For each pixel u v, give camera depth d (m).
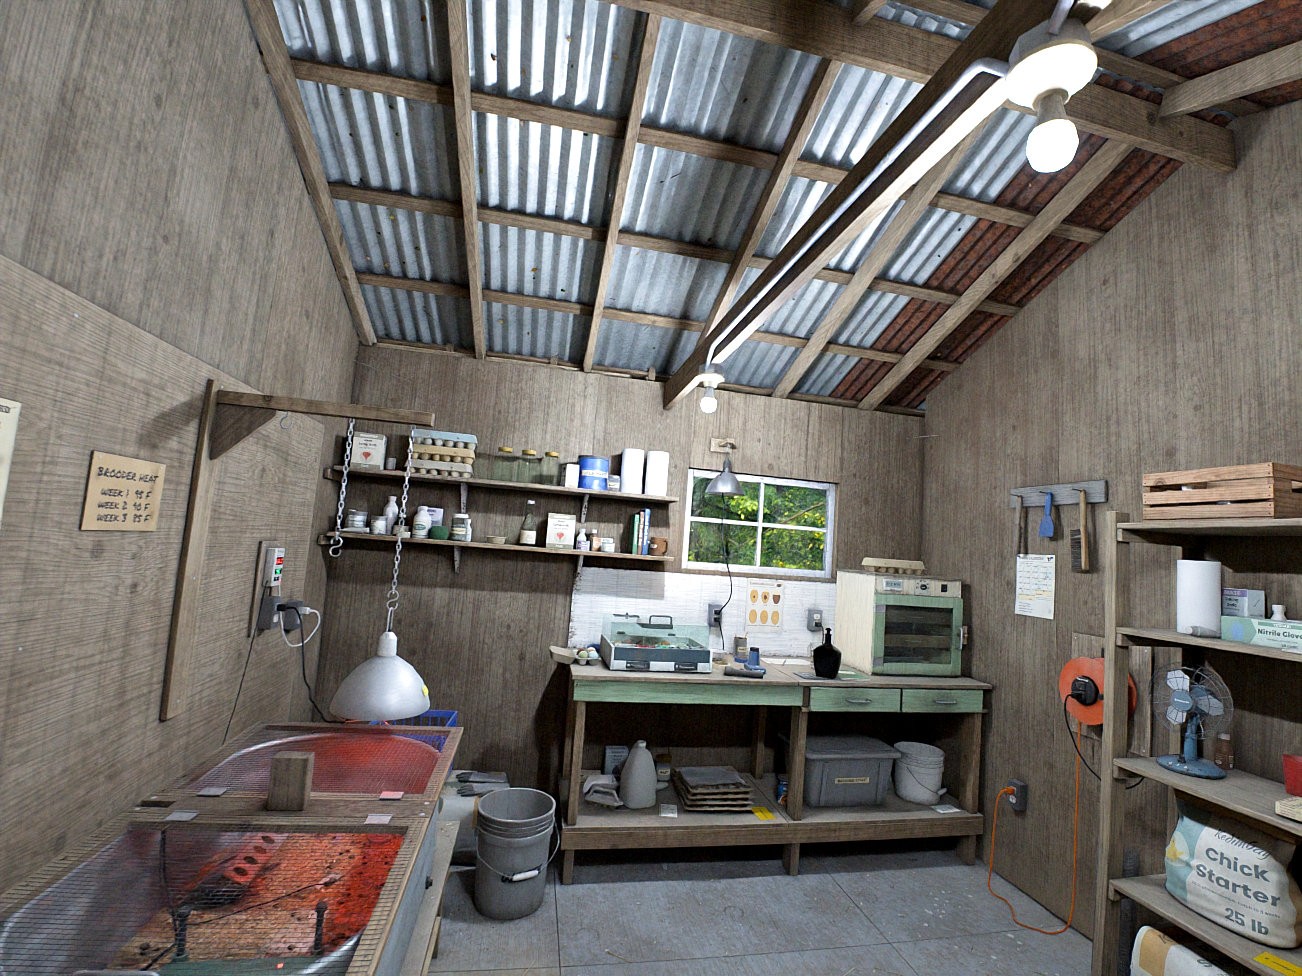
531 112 2.006
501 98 1.962
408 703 1.628
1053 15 0.739
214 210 1.590
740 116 2.058
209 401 1.623
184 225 1.467
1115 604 1.892
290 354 2.176
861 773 2.789
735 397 3.322
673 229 2.490
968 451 3.161
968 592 3.059
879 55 1.667
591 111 2.034
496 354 3.229
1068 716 2.405
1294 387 1.733
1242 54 1.627
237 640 1.941
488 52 1.850
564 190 2.318
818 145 2.148
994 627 2.859
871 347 3.220
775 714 3.217
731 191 2.338
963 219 2.442
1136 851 2.060
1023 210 2.388
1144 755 2.066
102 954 1.134
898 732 3.355
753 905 2.330
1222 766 1.771
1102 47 1.750
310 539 2.554
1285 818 1.401
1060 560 2.526
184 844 1.431
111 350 1.244
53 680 1.157
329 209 2.294
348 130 2.095
